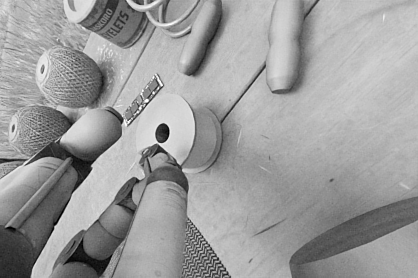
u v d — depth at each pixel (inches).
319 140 5.95
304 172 6.07
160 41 10.41
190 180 8.40
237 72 7.69
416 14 5.25
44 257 14.67
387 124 5.23
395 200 5.03
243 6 7.87
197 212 8.03
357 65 5.69
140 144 7.65
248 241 6.79
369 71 5.54
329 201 5.68
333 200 5.64
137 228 2.66
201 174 8.12
